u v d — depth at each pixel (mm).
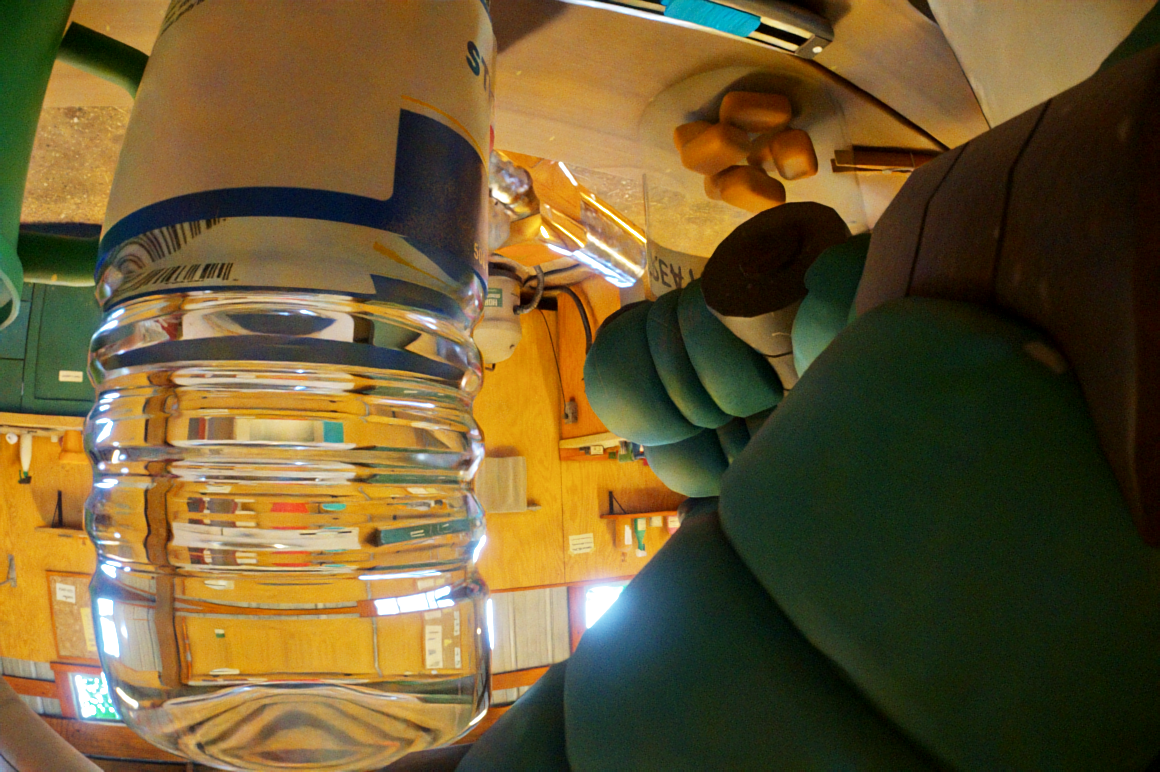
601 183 2366
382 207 73
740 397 57
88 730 2134
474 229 90
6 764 235
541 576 3447
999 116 130
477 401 3409
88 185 1813
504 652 3459
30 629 2092
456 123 86
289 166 67
